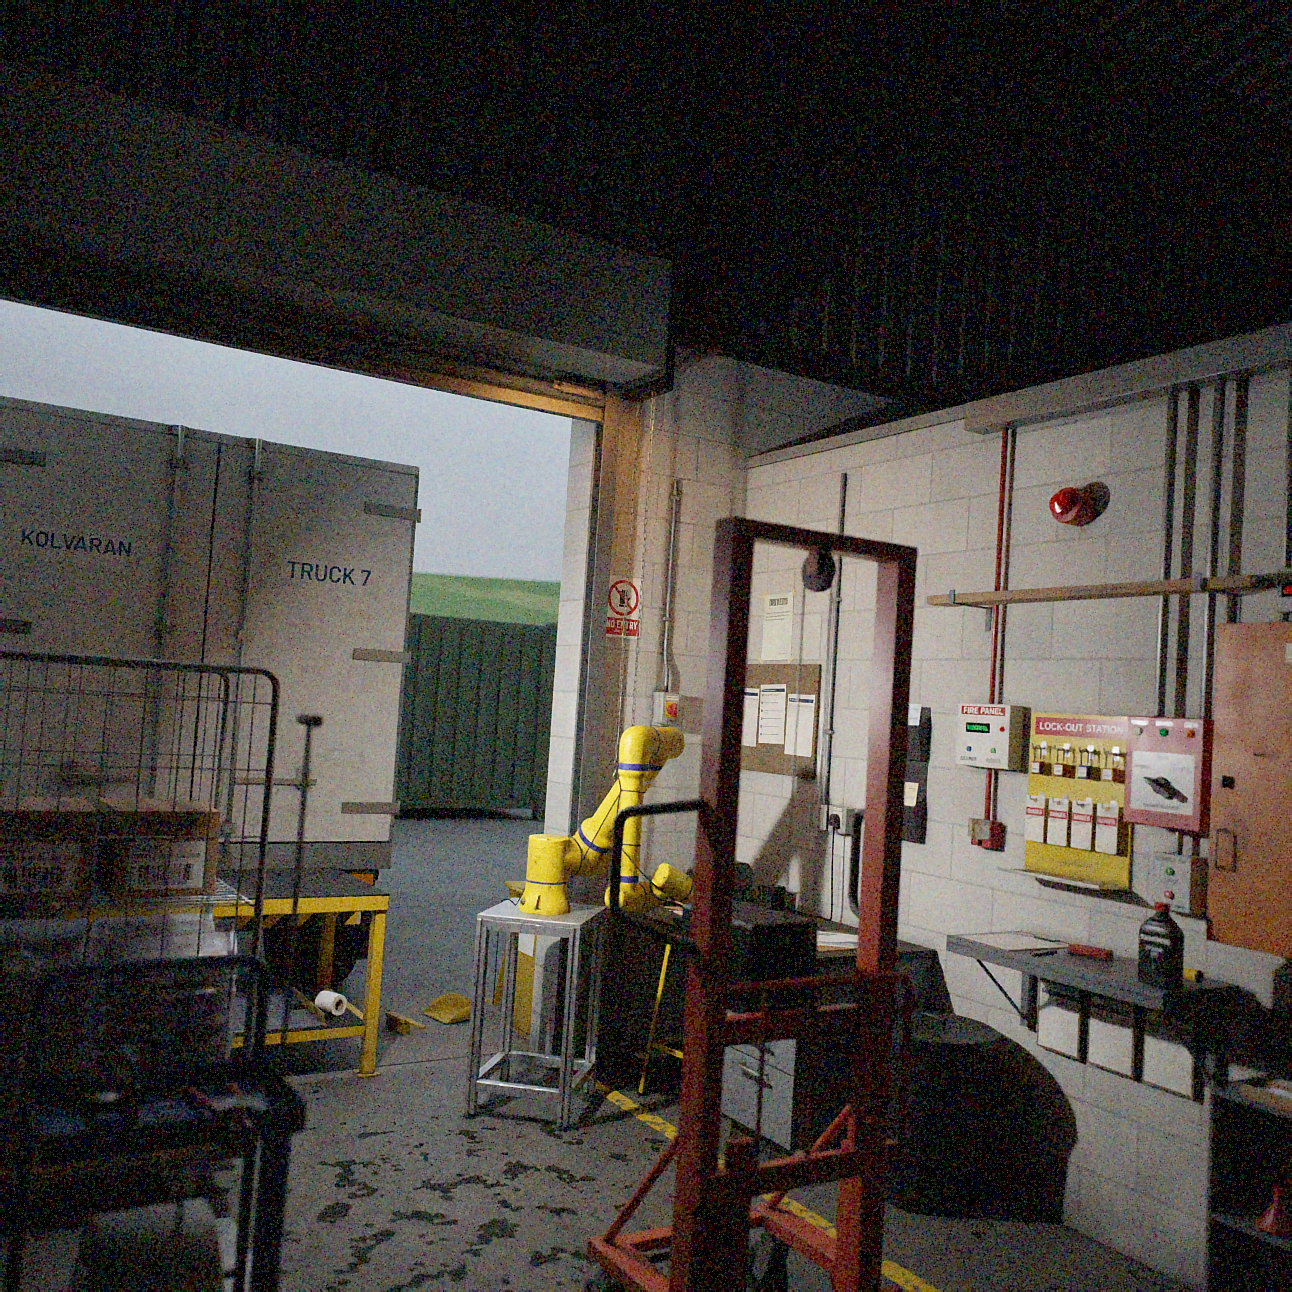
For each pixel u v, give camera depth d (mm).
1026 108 6751
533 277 4528
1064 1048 3819
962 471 4427
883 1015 2879
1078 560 3952
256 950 3564
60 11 4205
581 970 4998
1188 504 3626
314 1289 3100
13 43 4117
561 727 5201
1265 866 3142
